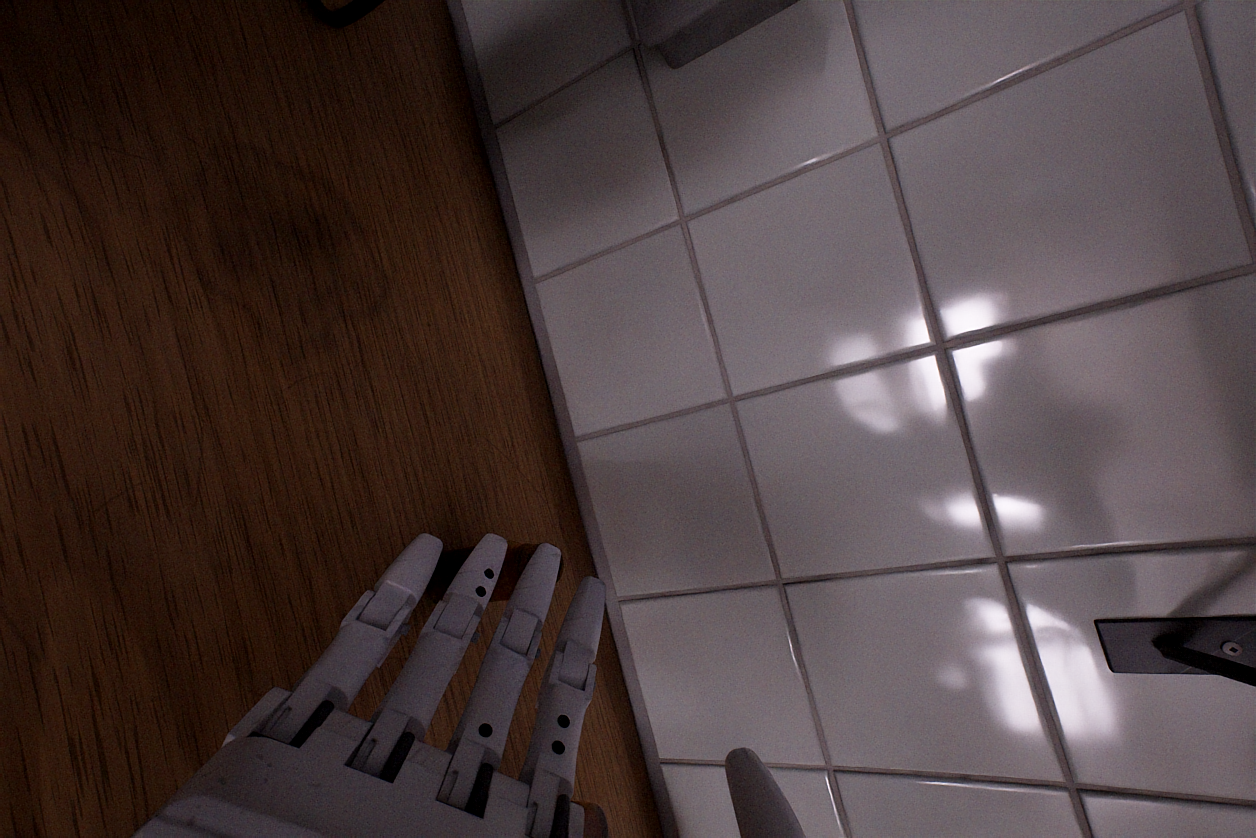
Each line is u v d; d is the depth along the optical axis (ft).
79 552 0.452
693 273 1.020
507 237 1.183
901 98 0.855
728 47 0.955
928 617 0.907
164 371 0.534
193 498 0.529
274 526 0.590
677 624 1.097
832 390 0.936
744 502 1.018
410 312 0.857
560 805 0.402
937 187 0.846
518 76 1.133
